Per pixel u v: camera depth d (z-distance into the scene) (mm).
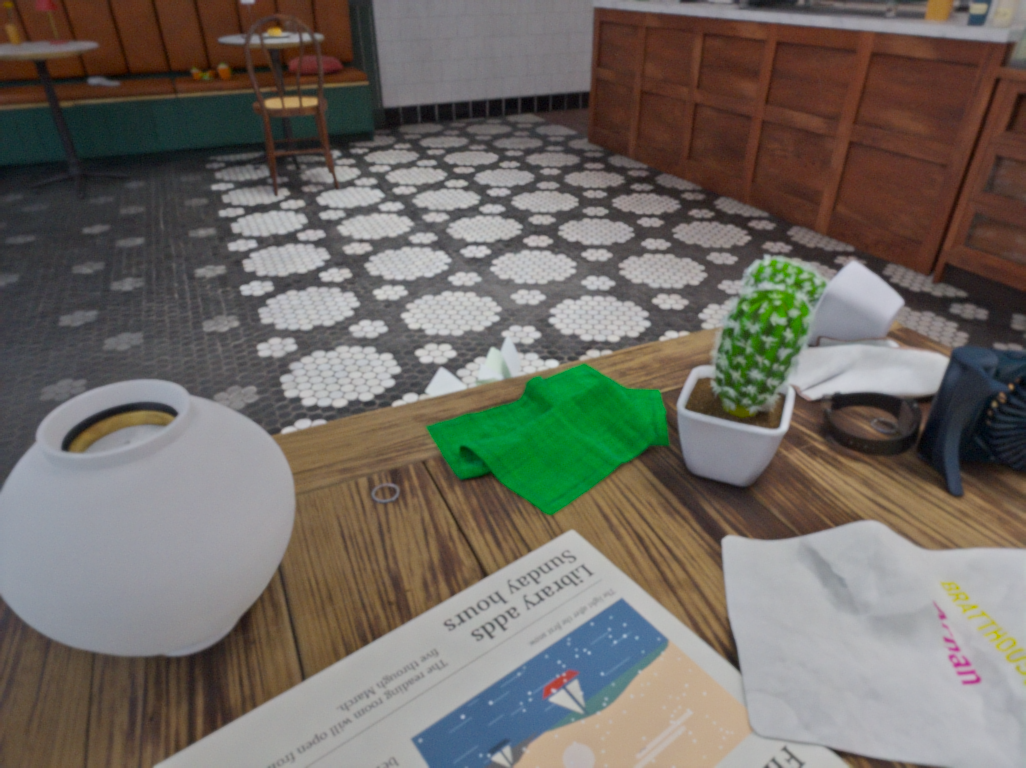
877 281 684
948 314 2499
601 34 4536
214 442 349
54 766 343
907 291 2677
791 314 451
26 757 347
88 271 2892
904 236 2868
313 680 376
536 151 4727
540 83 5843
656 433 581
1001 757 342
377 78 5265
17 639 408
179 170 4328
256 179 4135
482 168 4336
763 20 3249
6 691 378
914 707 357
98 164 4369
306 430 590
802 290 704
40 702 372
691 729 351
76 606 308
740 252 3048
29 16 4082
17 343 2339
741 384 480
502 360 2158
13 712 368
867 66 2832
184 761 338
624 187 3950
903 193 2833
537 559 452
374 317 2499
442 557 463
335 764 336
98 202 3744
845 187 3083
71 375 2153
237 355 2259
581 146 4852
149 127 4343
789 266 720
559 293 2675
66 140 3824
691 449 515
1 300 2643
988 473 537
